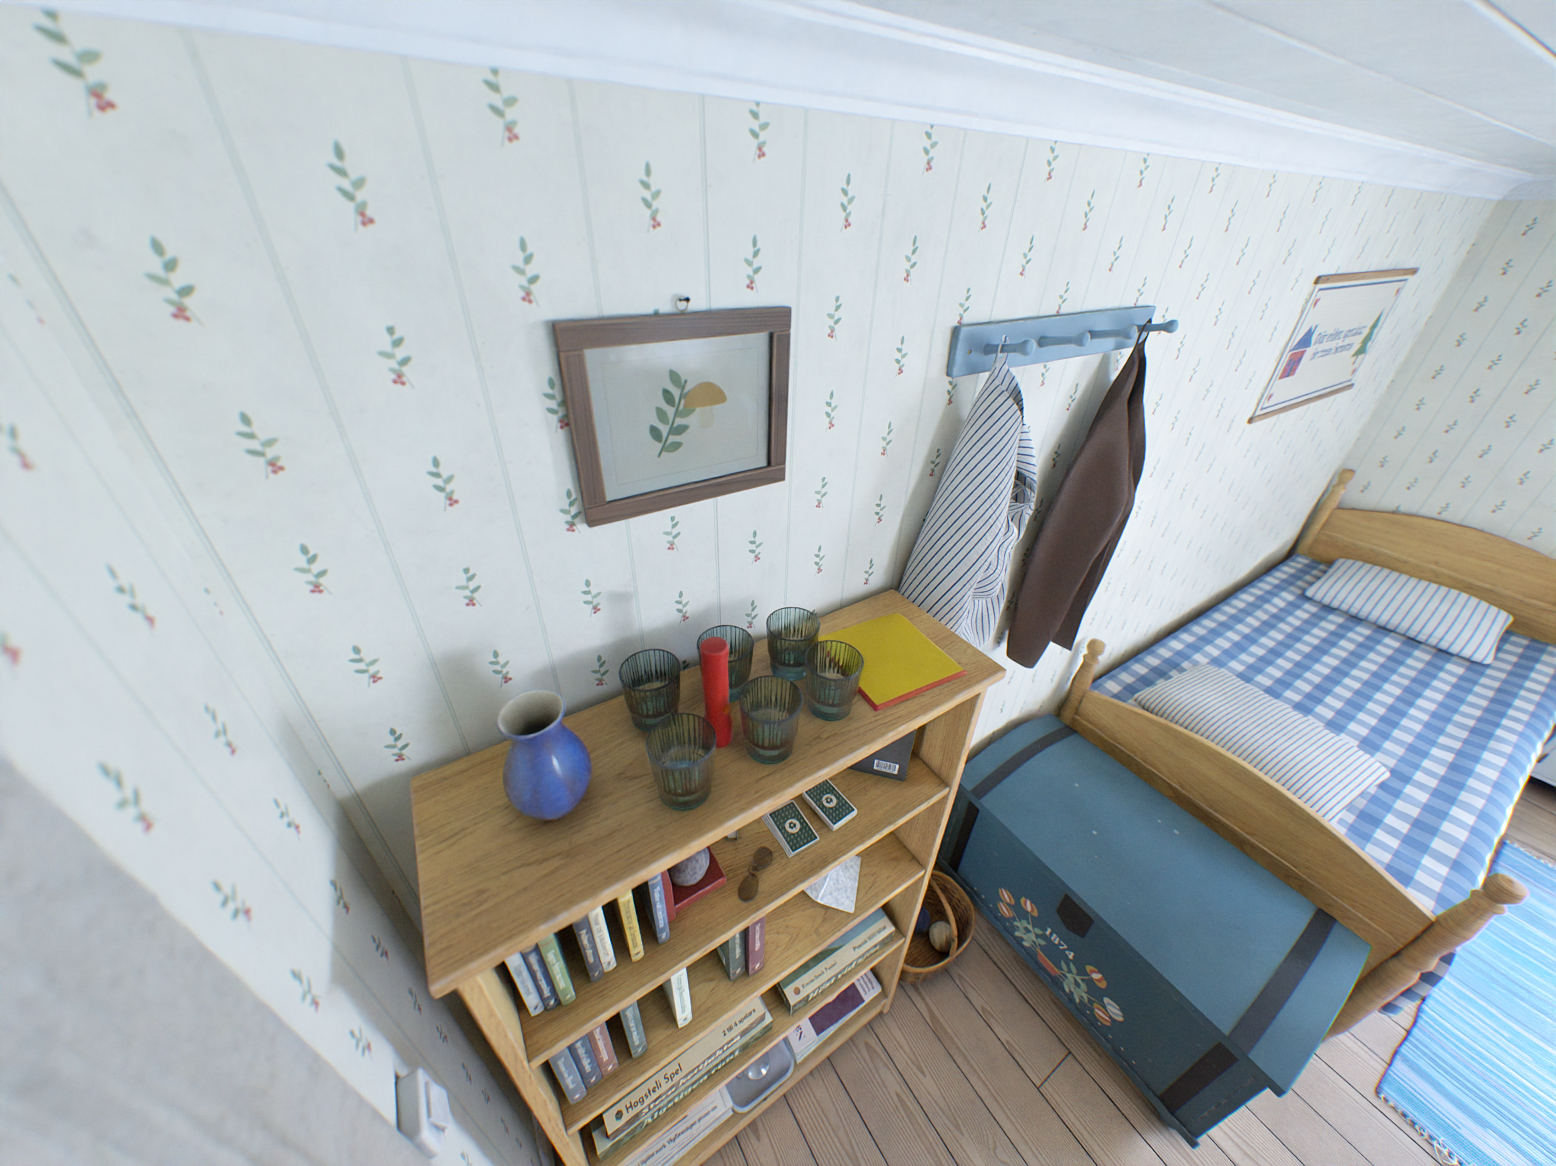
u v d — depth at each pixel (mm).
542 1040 727
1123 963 1357
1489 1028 1583
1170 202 1052
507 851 636
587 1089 896
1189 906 1341
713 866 906
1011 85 714
